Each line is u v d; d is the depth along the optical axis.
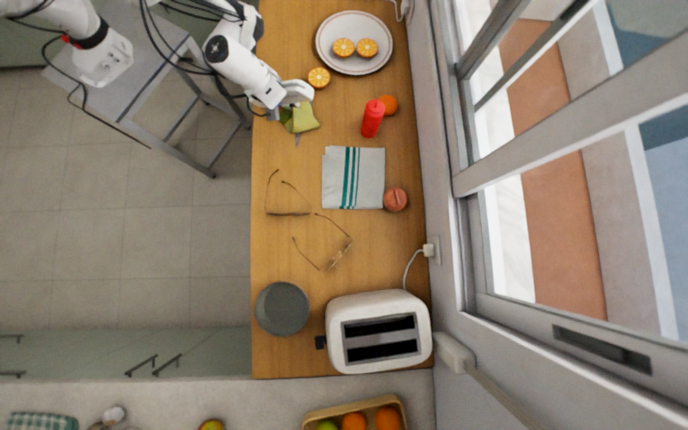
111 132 1.790
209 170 1.797
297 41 0.976
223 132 1.845
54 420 0.734
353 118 0.942
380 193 0.891
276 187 0.886
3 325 1.546
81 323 1.586
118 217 1.705
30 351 1.132
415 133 0.949
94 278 1.634
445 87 0.733
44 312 1.578
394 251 0.880
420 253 0.884
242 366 1.003
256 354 0.801
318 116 0.934
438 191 0.785
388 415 0.761
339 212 0.887
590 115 0.309
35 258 1.624
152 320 1.622
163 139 1.671
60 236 1.658
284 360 0.804
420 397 0.831
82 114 1.796
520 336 0.489
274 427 0.788
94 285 1.628
